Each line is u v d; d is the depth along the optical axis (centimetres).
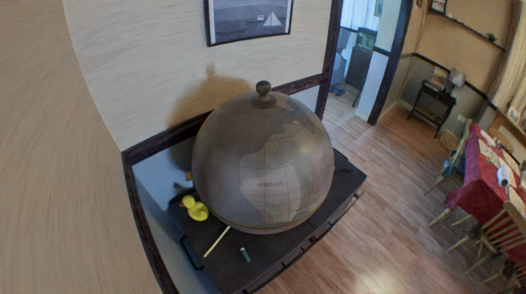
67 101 19.4
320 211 68.4
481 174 66.8
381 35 157.4
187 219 65.3
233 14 44.5
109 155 35.1
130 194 37.2
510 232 40.4
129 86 39.8
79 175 17.8
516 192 48.9
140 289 17.7
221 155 36.1
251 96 42.3
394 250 109.8
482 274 65.3
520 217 30.3
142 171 56.4
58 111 15.8
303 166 35.8
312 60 79.2
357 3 239.8
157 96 46.9
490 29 82.4
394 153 186.0
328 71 87.7
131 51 35.1
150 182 61.0
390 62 164.4
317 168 37.6
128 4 27.6
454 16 122.9
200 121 59.9
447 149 191.4
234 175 35.0
